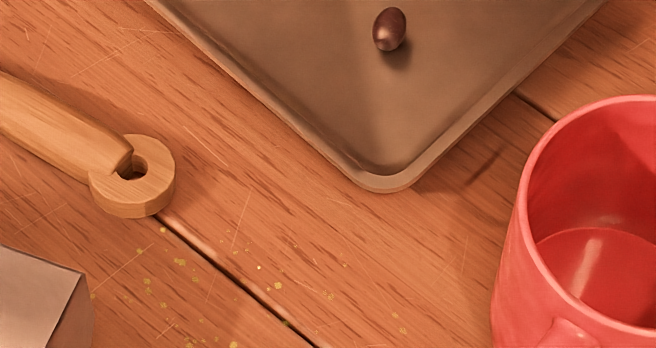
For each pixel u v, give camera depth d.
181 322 0.487
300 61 0.534
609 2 0.548
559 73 0.533
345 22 0.543
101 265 0.497
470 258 0.496
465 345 0.481
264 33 0.541
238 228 0.503
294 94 0.527
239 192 0.510
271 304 0.490
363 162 0.512
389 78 0.530
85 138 0.496
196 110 0.527
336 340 0.482
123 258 0.499
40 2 0.552
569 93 0.528
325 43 0.538
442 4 0.546
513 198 0.507
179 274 0.495
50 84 0.534
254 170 0.514
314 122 0.520
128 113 0.527
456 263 0.495
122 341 0.483
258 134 0.522
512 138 0.519
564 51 0.537
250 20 0.544
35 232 0.504
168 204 0.508
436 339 0.482
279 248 0.499
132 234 0.503
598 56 0.536
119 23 0.547
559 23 0.538
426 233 0.501
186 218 0.505
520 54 0.533
